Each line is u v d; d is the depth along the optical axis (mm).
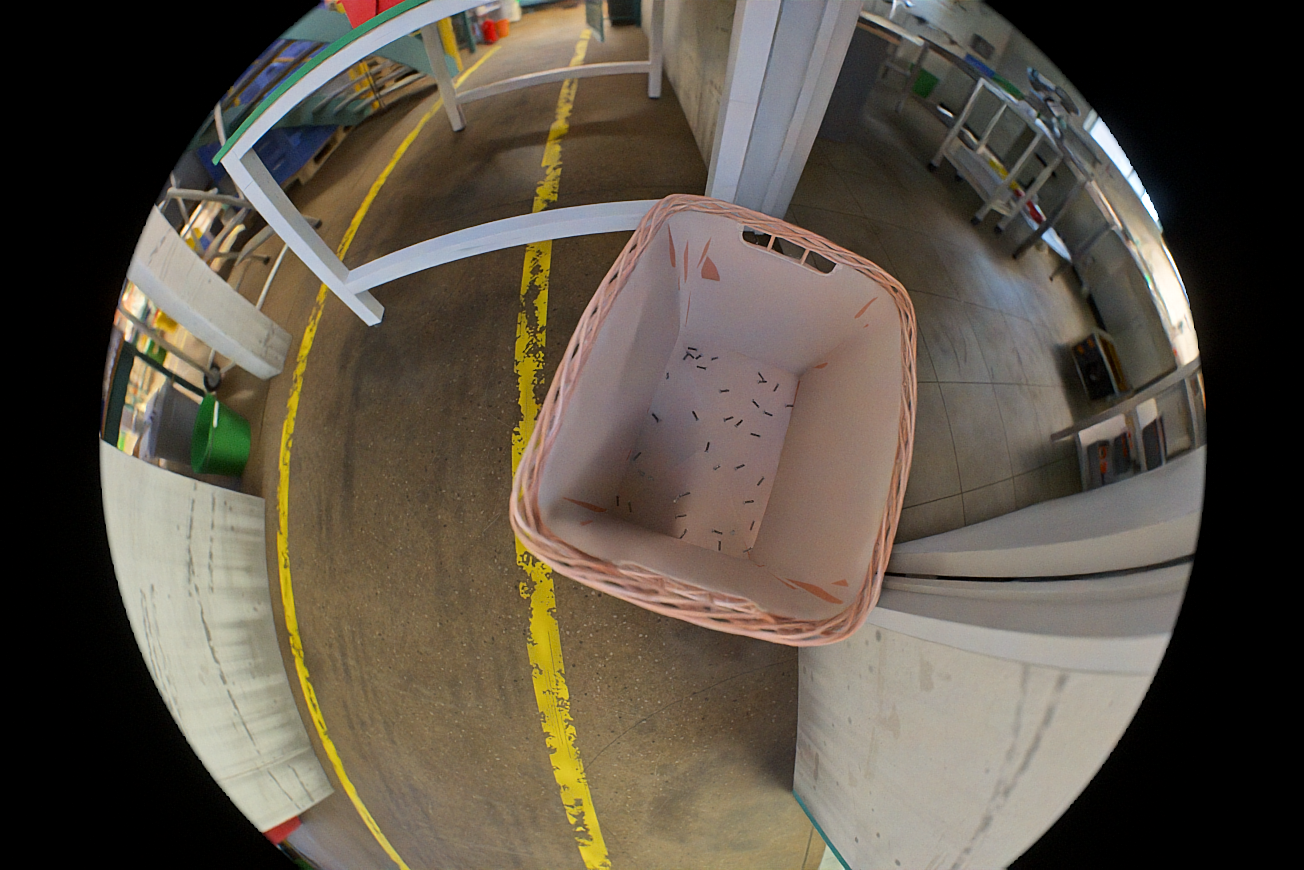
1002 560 311
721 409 783
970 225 1109
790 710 652
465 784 559
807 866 465
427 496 751
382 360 832
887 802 249
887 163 1164
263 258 940
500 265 906
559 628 695
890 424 466
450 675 650
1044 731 78
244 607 489
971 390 860
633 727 641
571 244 924
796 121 544
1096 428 698
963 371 875
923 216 1065
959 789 140
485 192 996
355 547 709
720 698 663
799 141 612
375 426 787
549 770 598
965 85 1230
